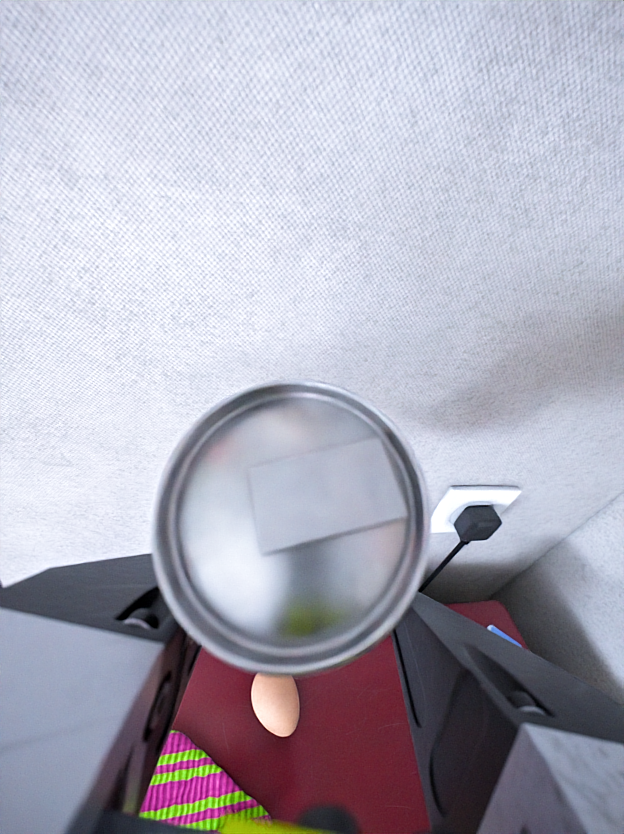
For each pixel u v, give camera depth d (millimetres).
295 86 125
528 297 195
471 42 123
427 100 132
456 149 144
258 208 151
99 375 200
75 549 329
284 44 118
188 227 153
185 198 145
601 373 243
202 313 181
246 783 263
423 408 248
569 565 430
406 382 229
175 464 52
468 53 124
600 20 122
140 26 112
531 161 150
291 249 164
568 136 145
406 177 149
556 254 180
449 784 57
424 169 147
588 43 126
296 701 285
